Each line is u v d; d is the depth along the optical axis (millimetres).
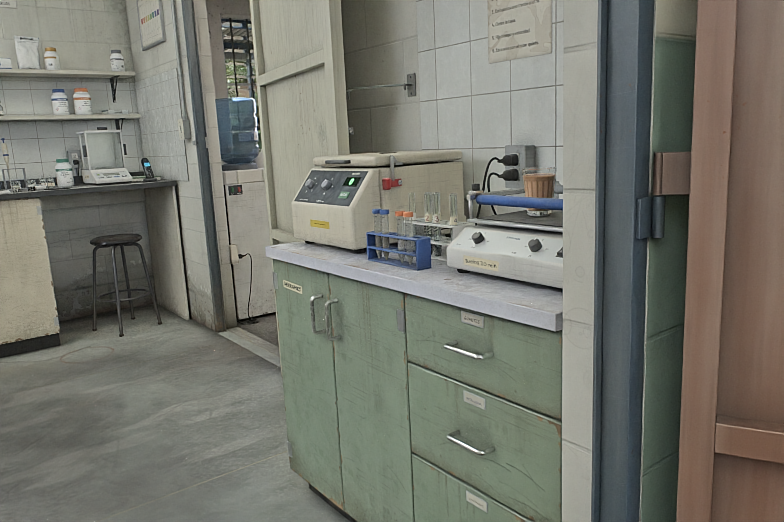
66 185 3818
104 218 4298
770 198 739
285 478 2092
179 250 3992
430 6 1895
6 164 3697
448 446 1317
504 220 1312
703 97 727
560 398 1056
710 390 783
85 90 4013
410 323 1358
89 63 4128
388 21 2071
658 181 809
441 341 1283
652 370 885
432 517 1401
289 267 1769
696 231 757
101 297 4348
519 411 1137
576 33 880
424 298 1306
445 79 1891
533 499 1142
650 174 824
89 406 2767
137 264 4467
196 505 1959
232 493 2017
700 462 805
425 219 1532
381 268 1436
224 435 2426
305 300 1723
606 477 911
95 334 3865
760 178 740
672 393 928
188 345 3559
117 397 2854
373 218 1628
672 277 887
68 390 2967
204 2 3524
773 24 706
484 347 1184
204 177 3609
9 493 2082
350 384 1599
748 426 776
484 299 1136
